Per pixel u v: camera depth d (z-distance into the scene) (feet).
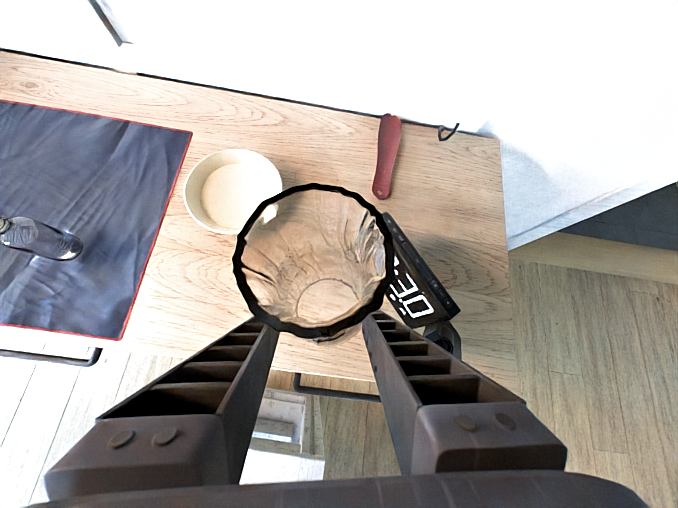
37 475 2.521
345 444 2.830
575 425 3.101
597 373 3.302
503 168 1.940
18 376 2.733
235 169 1.358
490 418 0.202
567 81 1.288
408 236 1.362
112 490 0.167
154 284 1.179
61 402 2.704
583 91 1.324
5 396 2.675
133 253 1.206
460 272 1.331
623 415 3.184
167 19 1.250
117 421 0.196
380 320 0.407
